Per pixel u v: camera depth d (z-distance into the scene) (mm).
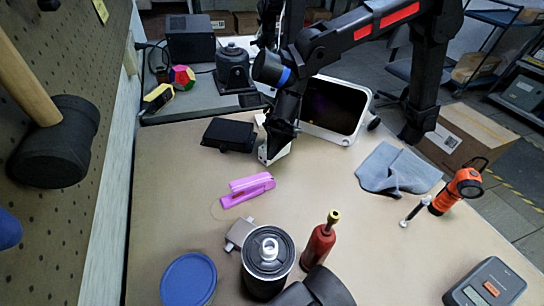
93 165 340
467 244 494
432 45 506
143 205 503
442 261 464
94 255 343
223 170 589
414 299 412
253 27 3018
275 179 580
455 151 1690
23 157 177
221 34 2941
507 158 1968
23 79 174
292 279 421
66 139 197
